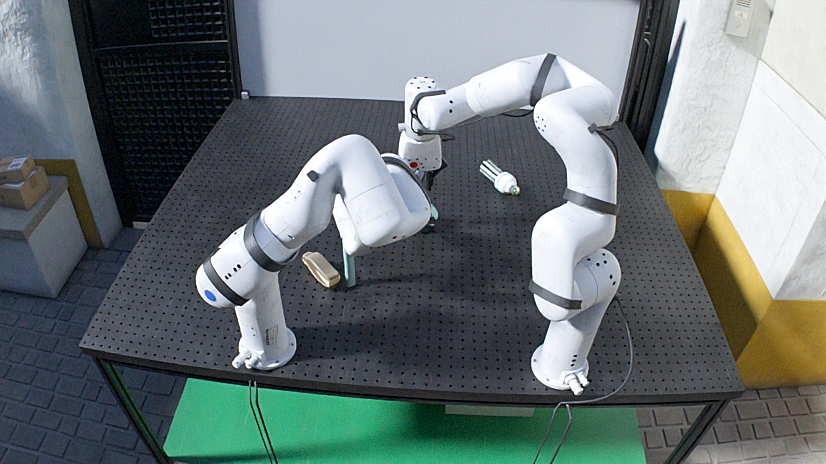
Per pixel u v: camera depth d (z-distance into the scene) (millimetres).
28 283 2257
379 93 2121
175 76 2253
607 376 1141
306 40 1997
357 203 828
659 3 1920
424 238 1488
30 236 2089
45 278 2225
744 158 1971
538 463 1592
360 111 2054
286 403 1738
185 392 1736
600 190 882
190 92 2299
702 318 1275
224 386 1771
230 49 1995
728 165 2107
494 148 1873
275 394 1763
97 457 1713
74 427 1796
